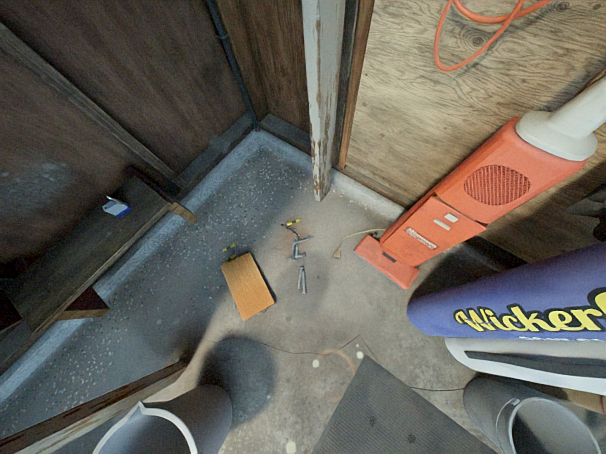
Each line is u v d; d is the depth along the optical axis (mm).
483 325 437
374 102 520
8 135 499
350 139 678
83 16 489
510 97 355
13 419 731
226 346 759
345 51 482
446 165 536
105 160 682
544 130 257
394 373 691
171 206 671
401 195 808
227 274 804
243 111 1020
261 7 607
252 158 1051
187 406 514
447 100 417
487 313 413
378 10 371
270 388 704
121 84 609
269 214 933
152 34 602
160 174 860
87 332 815
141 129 714
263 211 941
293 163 1021
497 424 514
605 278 250
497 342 496
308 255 854
